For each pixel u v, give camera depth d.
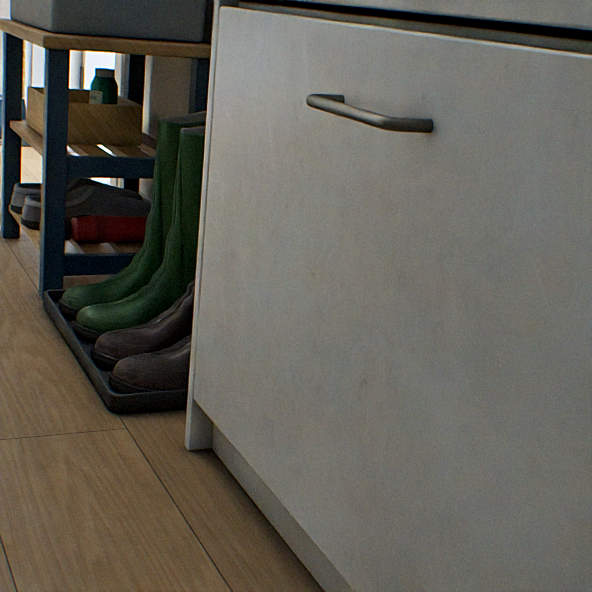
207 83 1.775
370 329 0.812
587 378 0.580
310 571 1.002
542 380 0.617
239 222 1.065
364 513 0.831
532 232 0.621
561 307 0.598
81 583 0.953
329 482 0.889
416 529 0.757
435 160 0.717
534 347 0.623
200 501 1.126
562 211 0.595
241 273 1.064
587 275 0.577
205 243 1.163
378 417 0.805
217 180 1.121
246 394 1.062
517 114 0.631
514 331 0.640
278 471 0.991
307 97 0.822
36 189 2.043
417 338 0.747
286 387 0.967
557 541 0.609
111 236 1.874
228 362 1.108
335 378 0.872
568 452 0.597
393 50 0.766
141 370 1.364
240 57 1.047
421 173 0.735
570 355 0.592
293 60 0.929
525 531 0.637
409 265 0.754
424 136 0.730
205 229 1.162
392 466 0.787
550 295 0.607
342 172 0.848
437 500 0.729
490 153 0.658
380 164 0.789
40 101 1.927
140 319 1.583
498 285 0.654
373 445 0.814
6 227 2.148
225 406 1.120
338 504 0.874
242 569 1.001
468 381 0.689
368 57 0.801
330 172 0.868
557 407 0.605
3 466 1.164
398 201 0.766
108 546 1.019
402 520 0.776
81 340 1.577
